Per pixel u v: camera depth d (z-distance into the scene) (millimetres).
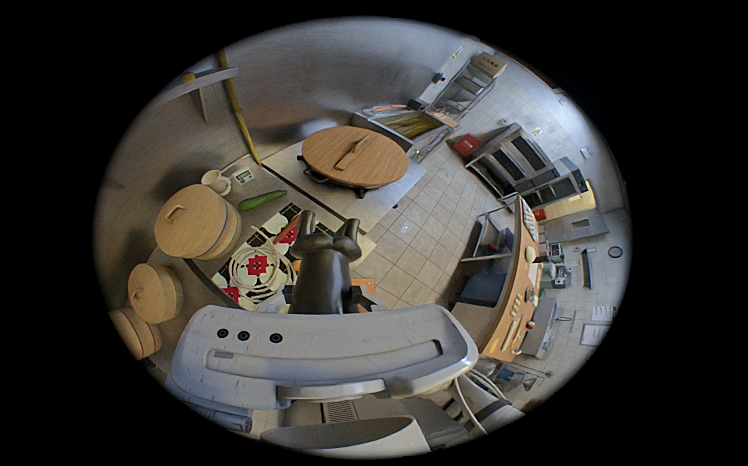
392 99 801
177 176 264
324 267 154
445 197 1924
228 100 198
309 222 191
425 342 74
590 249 974
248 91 214
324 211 563
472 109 1587
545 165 1176
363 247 565
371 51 245
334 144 595
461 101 1551
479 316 1015
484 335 683
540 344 825
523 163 1475
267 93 269
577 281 1073
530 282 889
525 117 1048
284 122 471
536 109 770
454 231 1789
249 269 431
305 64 218
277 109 374
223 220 332
